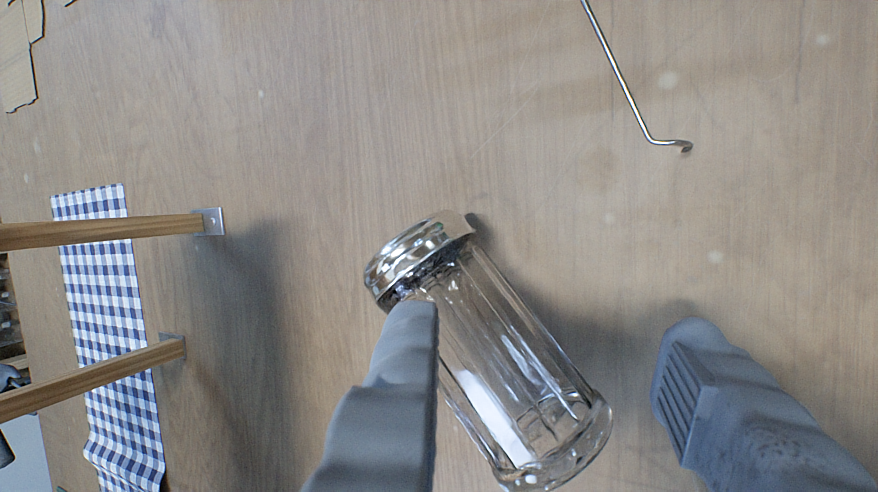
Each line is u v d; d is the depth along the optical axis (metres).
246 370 0.399
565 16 0.219
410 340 0.123
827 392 0.186
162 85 0.404
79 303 0.564
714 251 0.200
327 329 0.337
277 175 0.342
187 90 0.386
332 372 0.341
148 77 0.414
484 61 0.244
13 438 1.588
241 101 0.352
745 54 0.185
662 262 0.212
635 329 0.222
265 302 0.371
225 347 0.411
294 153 0.329
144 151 0.436
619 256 0.222
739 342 0.200
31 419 1.636
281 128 0.333
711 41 0.190
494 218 0.254
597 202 0.223
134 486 0.542
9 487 1.576
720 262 0.200
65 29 0.484
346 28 0.289
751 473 0.094
